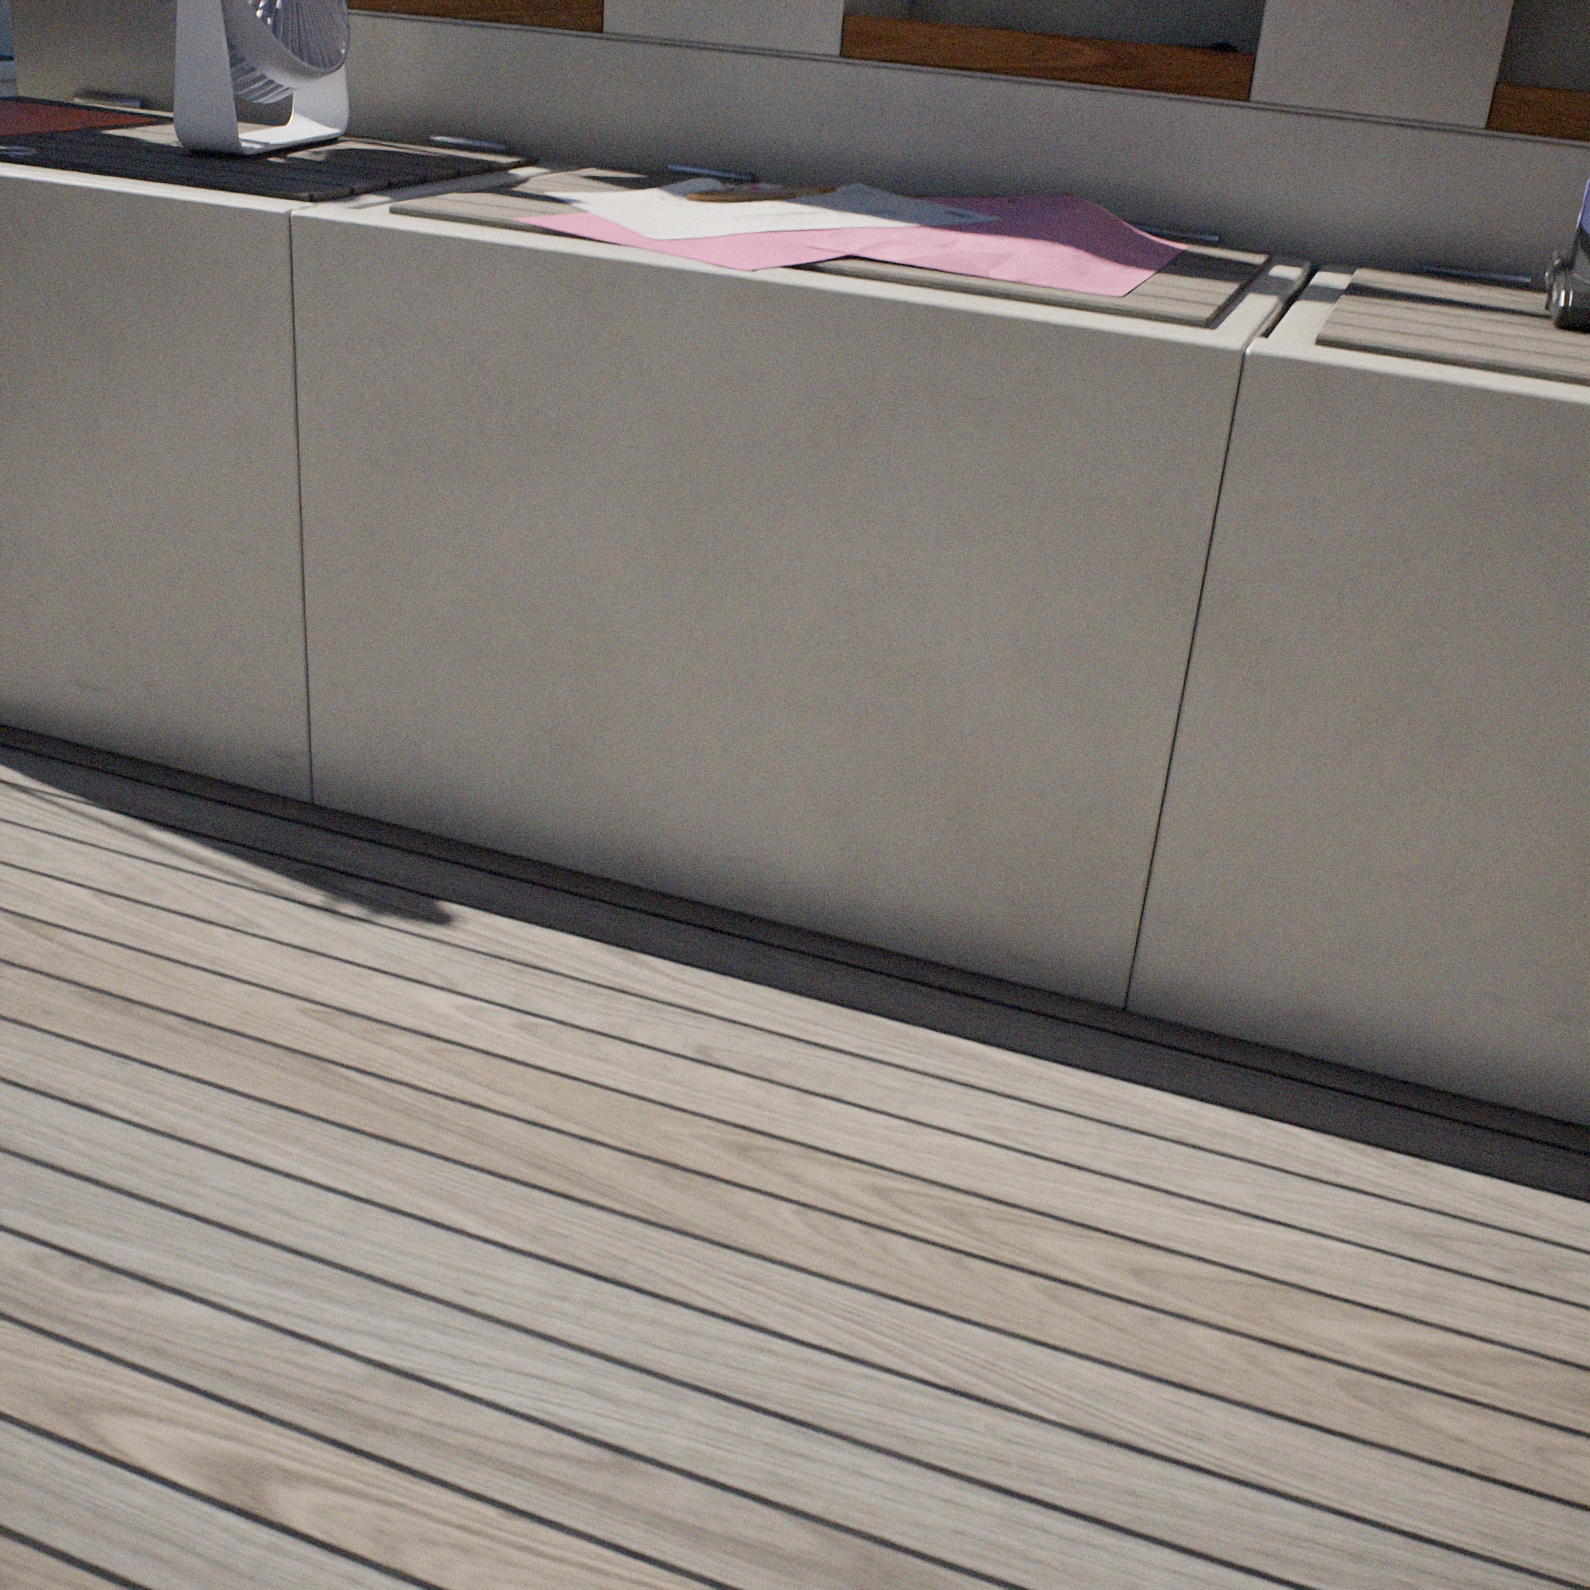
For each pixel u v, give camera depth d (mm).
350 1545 772
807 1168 1037
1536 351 1092
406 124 1650
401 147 1569
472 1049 1119
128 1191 971
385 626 1310
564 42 1567
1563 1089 1128
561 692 1278
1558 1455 874
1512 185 1351
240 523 1320
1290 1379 910
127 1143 1008
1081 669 1134
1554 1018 1112
